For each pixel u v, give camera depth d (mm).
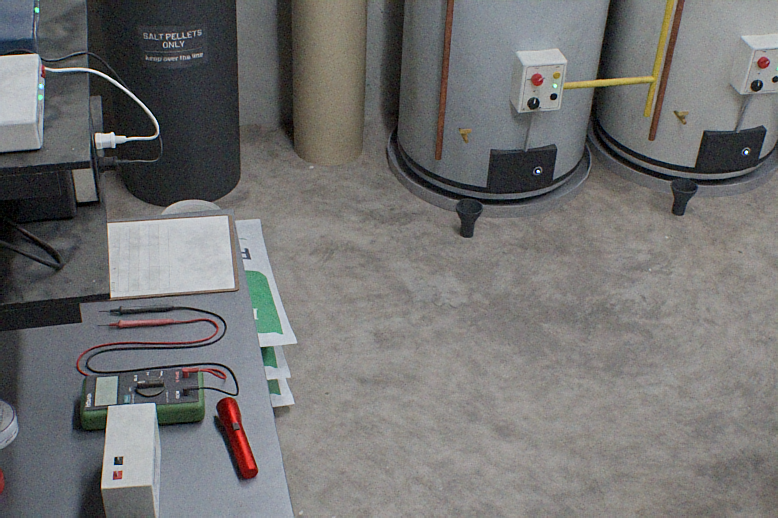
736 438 2949
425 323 3268
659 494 2785
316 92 3747
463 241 3597
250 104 4070
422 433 2918
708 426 2980
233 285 1911
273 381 2953
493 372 3113
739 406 3045
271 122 4135
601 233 3663
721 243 3646
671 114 3729
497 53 3372
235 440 1600
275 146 4008
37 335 1795
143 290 1891
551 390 3065
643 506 2752
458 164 3647
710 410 3028
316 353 3146
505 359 3158
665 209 3789
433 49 3474
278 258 3487
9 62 1383
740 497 2788
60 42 1528
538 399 3035
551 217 3724
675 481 2821
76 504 1526
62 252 1482
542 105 3405
